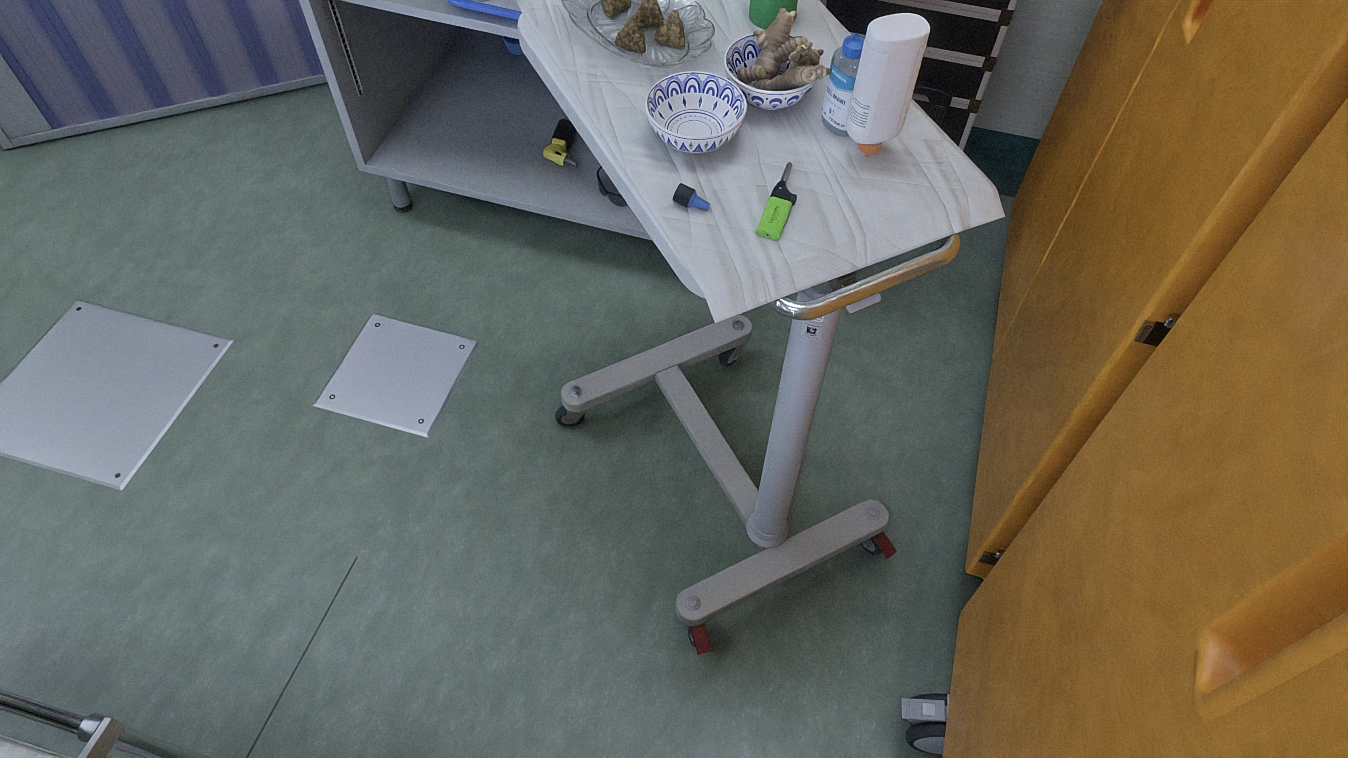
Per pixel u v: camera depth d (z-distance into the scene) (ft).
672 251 3.271
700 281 3.176
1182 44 3.602
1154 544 2.615
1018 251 5.902
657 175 3.472
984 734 3.849
